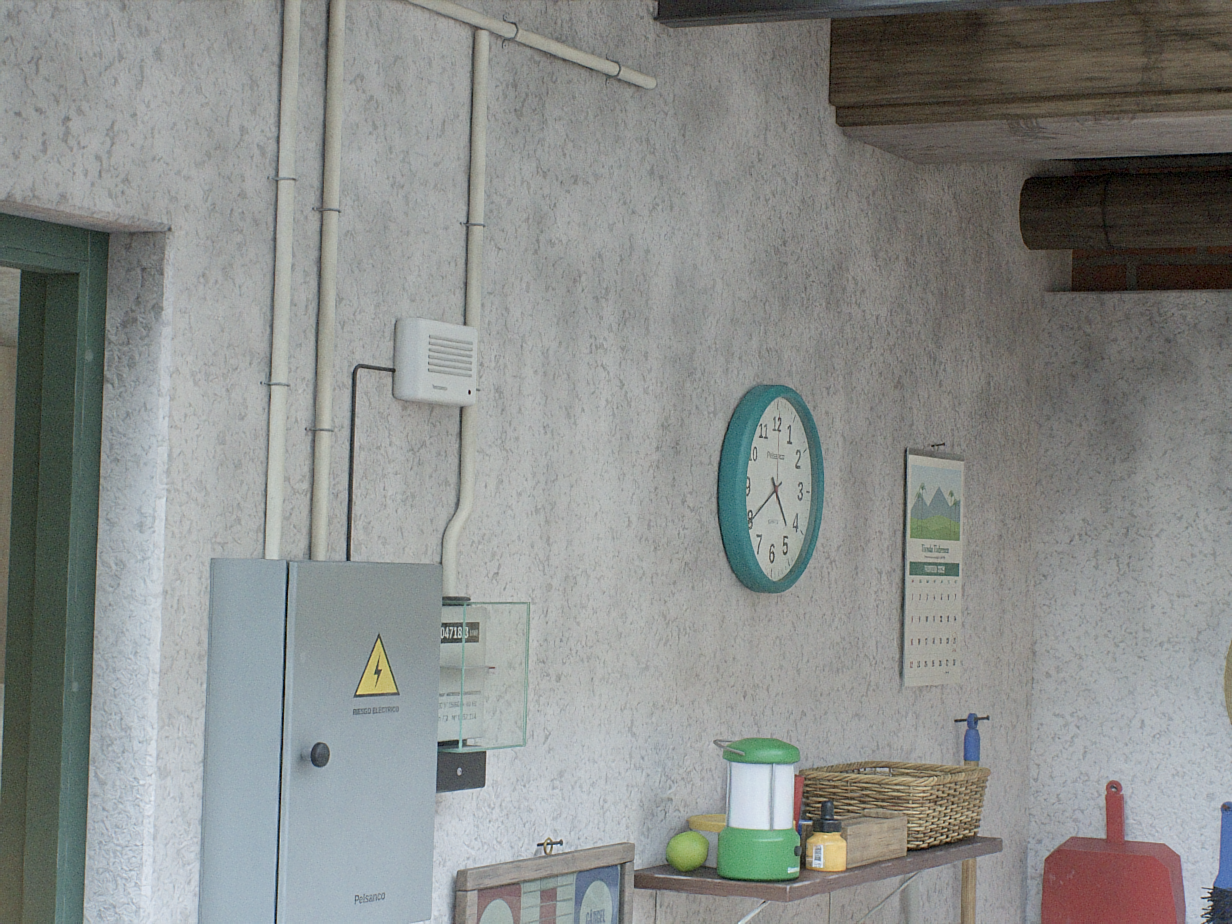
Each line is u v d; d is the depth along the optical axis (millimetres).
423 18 2965
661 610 3487
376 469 2890
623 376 3388
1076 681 4726
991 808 4583
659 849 3488
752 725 3735
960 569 4411
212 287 2630
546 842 3193
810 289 3895
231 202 2656
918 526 4247
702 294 3584
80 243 2564
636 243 3416
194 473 2607
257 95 2693
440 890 3014
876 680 4128
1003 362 4615
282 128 2717
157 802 2561
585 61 3260
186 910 2602
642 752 3443
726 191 3646
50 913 2544
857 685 4063
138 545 2571
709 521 3609
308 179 2773
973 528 4494
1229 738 4603
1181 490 4660
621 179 3378
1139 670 4678
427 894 2804
